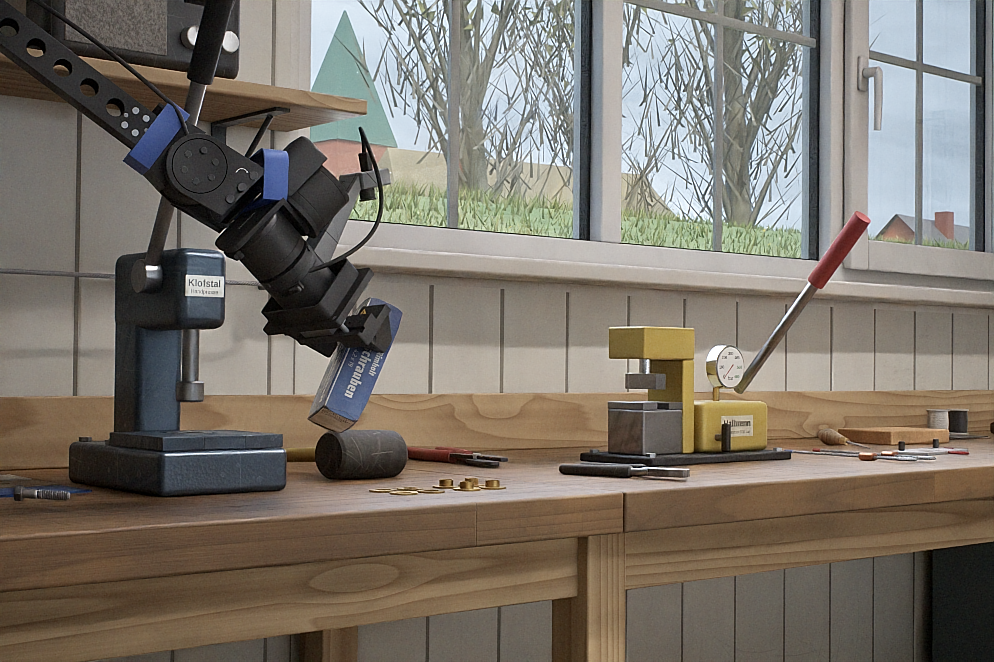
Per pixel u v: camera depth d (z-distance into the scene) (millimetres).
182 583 1283
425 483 1637
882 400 2922
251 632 1328
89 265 1851
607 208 2517
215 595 1304
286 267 1300
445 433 2194
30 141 1802
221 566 1240
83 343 1844
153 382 1584
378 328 1316
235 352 1987
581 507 1517
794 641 2767
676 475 1708
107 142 1869
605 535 1602
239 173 1275
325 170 1308
